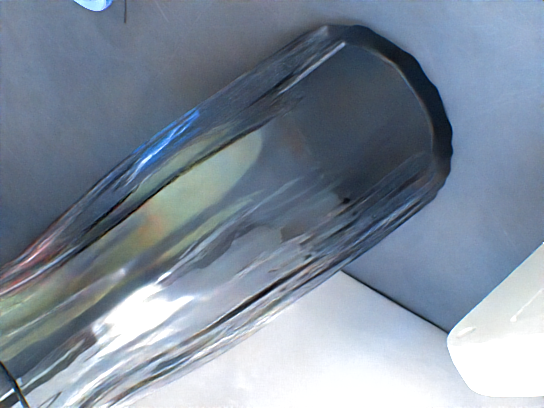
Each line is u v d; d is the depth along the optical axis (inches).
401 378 21.28
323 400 20.82
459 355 16.58
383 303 22.57
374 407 20.78
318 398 20.84
